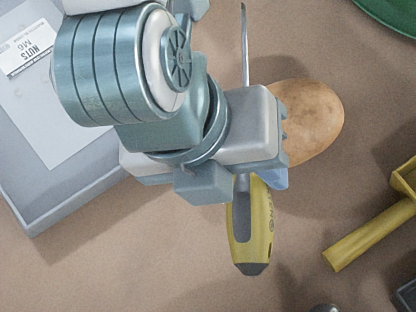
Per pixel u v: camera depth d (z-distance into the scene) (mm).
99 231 856
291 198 856
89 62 576
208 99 641
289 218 848
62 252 850
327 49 920
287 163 686
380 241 833
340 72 908
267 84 908
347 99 895
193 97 626
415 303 803
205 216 855
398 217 817
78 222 862
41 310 829
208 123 649
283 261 831
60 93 588
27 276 843
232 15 945
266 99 669
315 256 831
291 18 938
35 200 870
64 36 592
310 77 908
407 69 904
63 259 847
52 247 853
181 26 689
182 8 692
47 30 935
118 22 579
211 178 669
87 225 860
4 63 923
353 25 929
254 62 920
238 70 917
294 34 930
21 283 841
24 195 873
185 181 678
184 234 849
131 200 867
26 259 850
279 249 836
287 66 915
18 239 859
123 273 838
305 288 819
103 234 855
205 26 942
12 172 884
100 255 846
